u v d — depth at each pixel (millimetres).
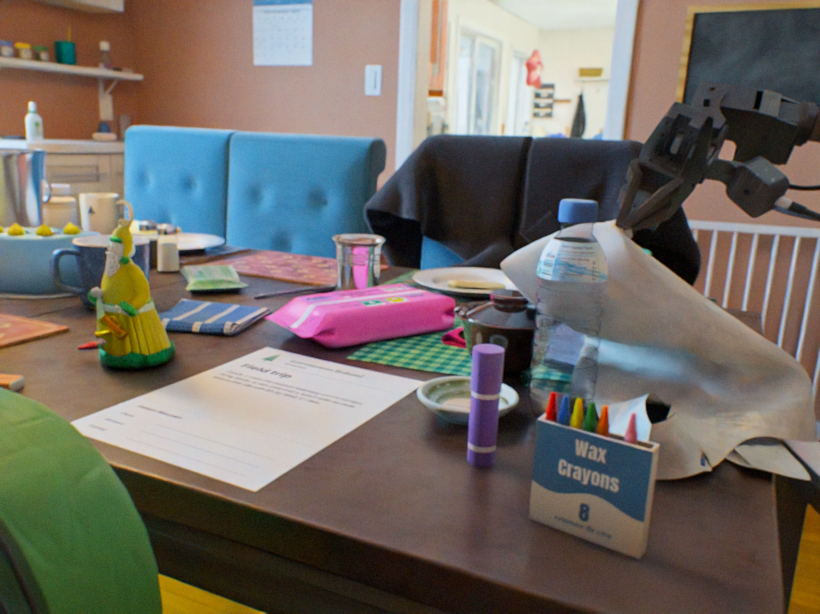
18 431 428
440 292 1186
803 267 2411
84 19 3156
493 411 567
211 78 3275
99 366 775
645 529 459
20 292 1066
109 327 745
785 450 630
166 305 1047
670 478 559
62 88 3102
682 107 689
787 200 717
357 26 2919
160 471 547
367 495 523
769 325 2491
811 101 2299
